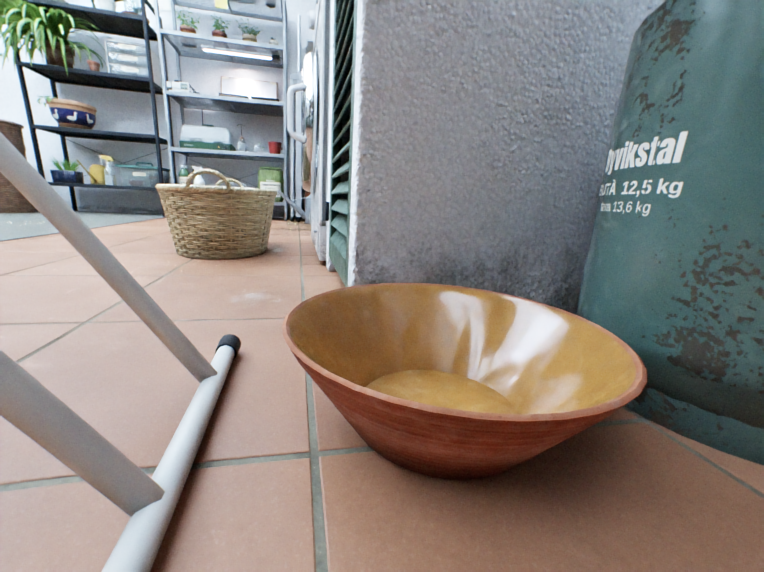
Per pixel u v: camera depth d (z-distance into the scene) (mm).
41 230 1516
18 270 816
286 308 634
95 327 504
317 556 198
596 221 400
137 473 198
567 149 547
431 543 208
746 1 252
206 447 277
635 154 331
